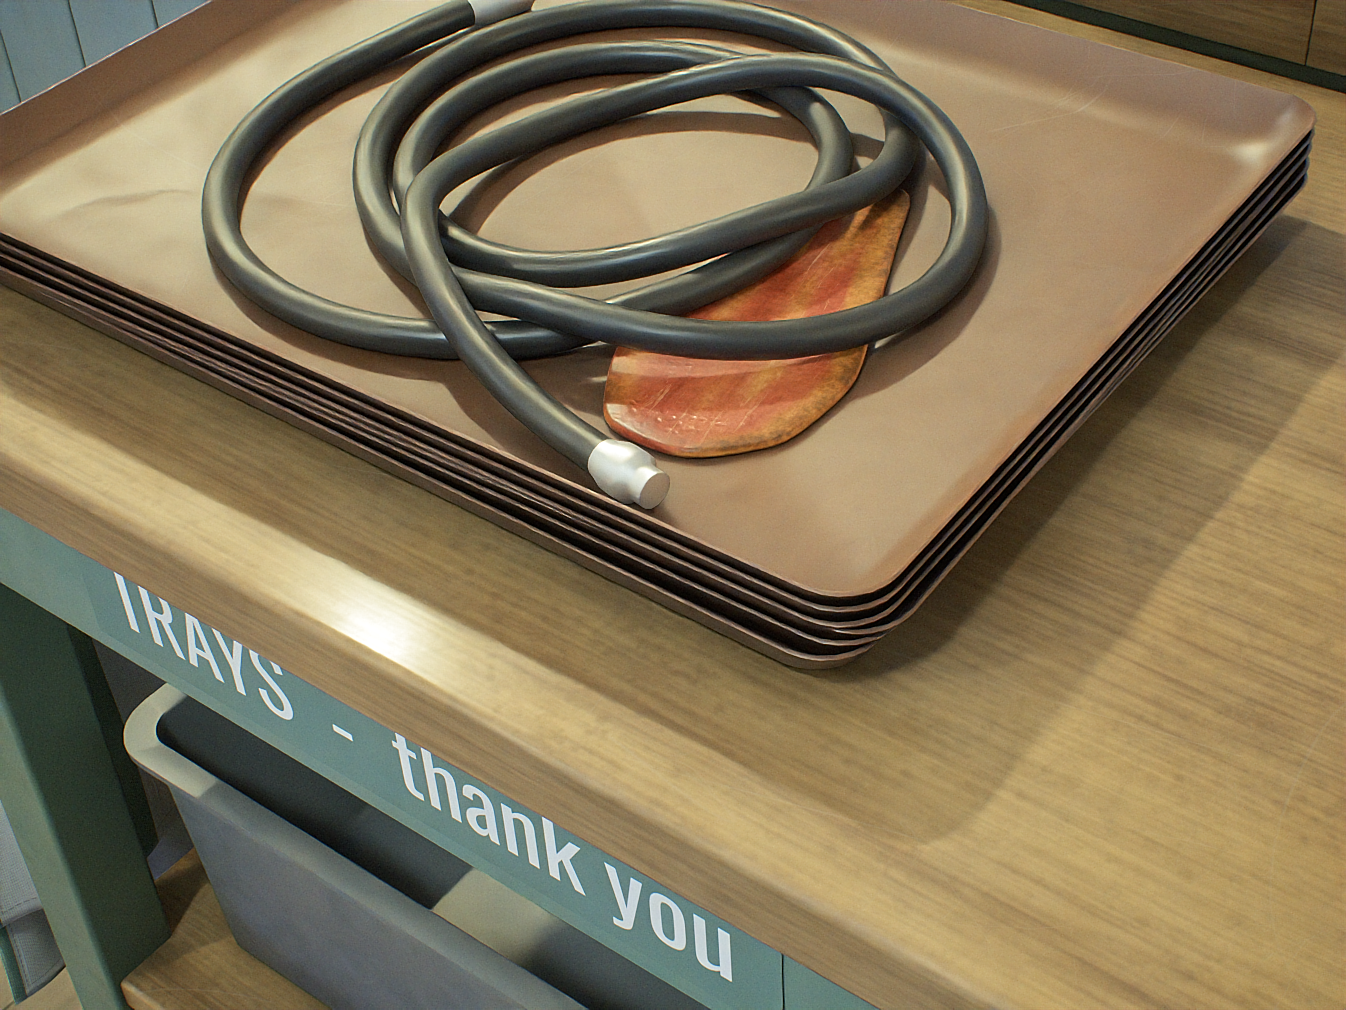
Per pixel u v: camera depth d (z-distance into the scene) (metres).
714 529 0.577
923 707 0.552
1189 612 0.576
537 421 0.599
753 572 0.542
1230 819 0.517
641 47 0.778
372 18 0.834
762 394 0.619
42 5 1.422
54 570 0.723
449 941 0.785
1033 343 0.638
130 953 0.961
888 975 0.499
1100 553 0.597
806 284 0.663
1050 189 0.707
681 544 0.558
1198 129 0.727
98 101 0.772
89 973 0.967
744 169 0.728
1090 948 0.488
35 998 1.569
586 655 0.574
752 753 0.542
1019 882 0.505
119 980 0.961
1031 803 0.524
